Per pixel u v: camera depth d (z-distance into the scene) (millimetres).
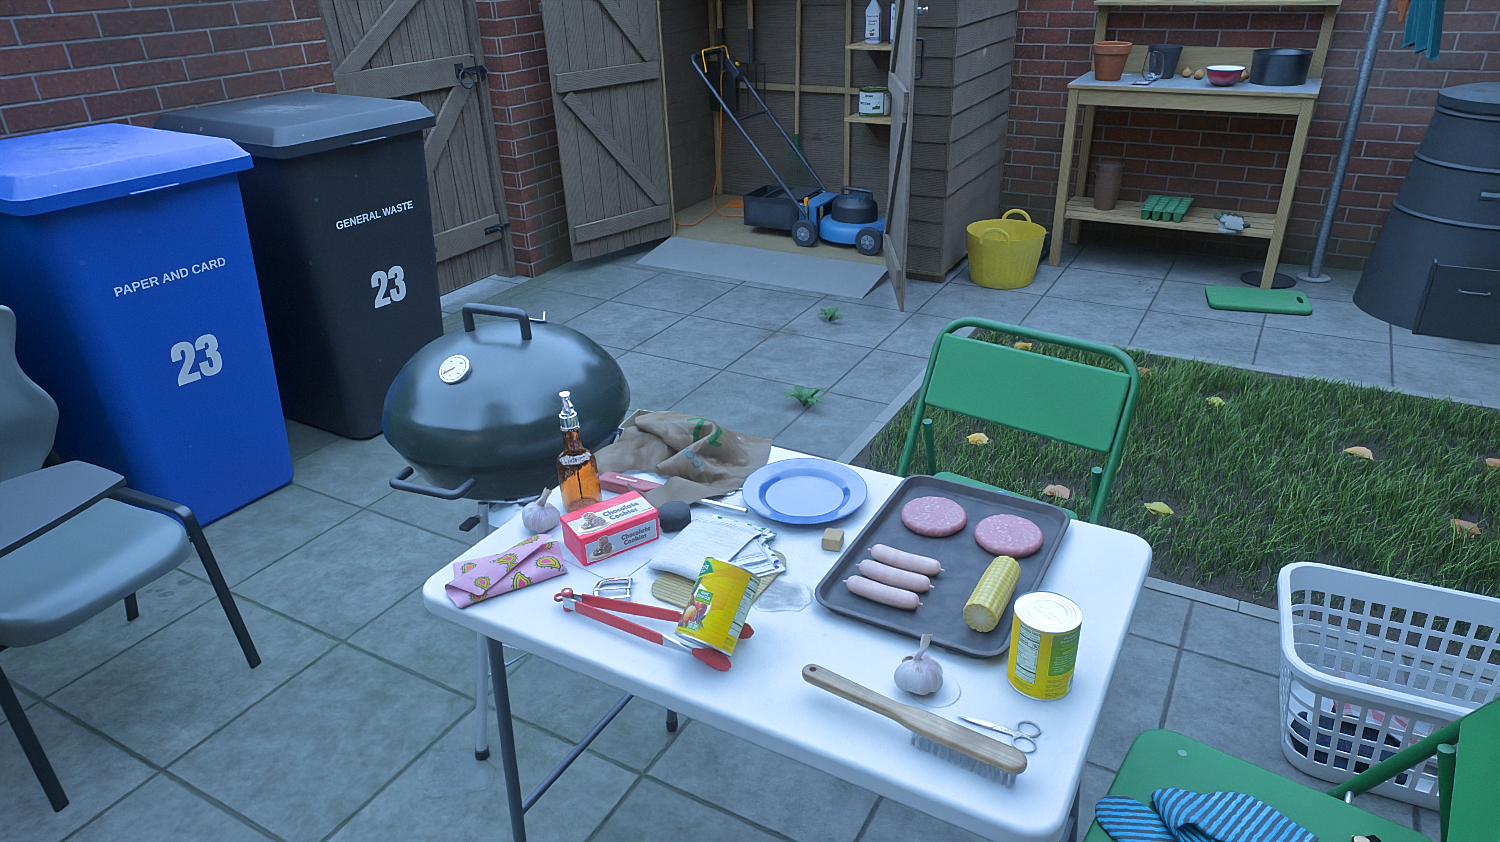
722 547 1383
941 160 4327
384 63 3970
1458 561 2457
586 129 4623
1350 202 4465
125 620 2465
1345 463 2925
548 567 1360
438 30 4174
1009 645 1184
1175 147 4723
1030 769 1036
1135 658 2234
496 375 1746
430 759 2018
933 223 4471
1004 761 1001
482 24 4328
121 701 2203
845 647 1217
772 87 5534
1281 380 3482
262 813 1909
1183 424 3166
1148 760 1389
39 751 1887
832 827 1838
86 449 2752
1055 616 1104
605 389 1840
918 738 1079
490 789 1943
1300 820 1293
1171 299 4309
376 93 3937
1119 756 1976
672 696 1157
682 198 5693
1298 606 2099
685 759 1997
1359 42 4208
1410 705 1717
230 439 2828
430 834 1851
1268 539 2580
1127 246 5017
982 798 1003
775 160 5748
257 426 2892
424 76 4128
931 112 4258
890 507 1486
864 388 3571
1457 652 2222
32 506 1706
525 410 1727
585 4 4419
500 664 1440
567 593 1284
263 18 3368
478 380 1739
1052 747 1063
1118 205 4769
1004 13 4609
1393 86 4213
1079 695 1132
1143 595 2439
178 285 2581
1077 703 1121
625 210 4933
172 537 2039
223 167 2577
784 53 5443
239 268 2714
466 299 4565
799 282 4621
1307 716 2055
